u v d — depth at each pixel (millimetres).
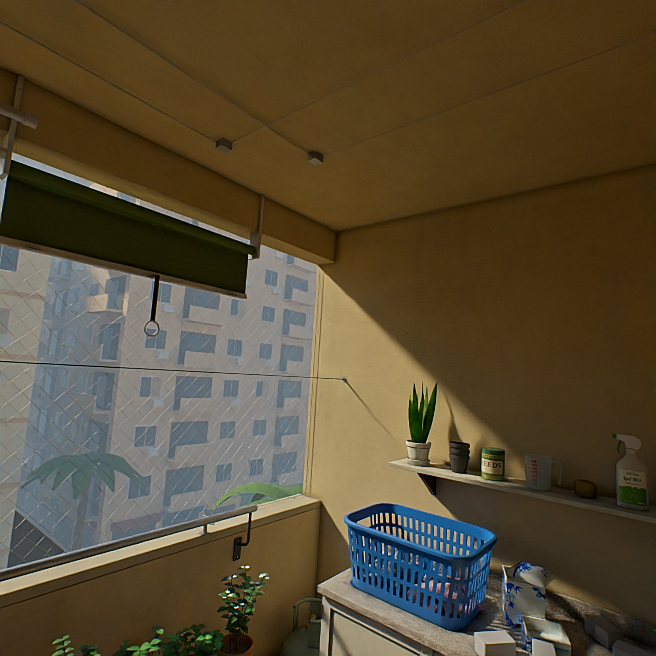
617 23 1039
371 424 2334
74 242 1530
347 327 2529
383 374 2327
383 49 1167
